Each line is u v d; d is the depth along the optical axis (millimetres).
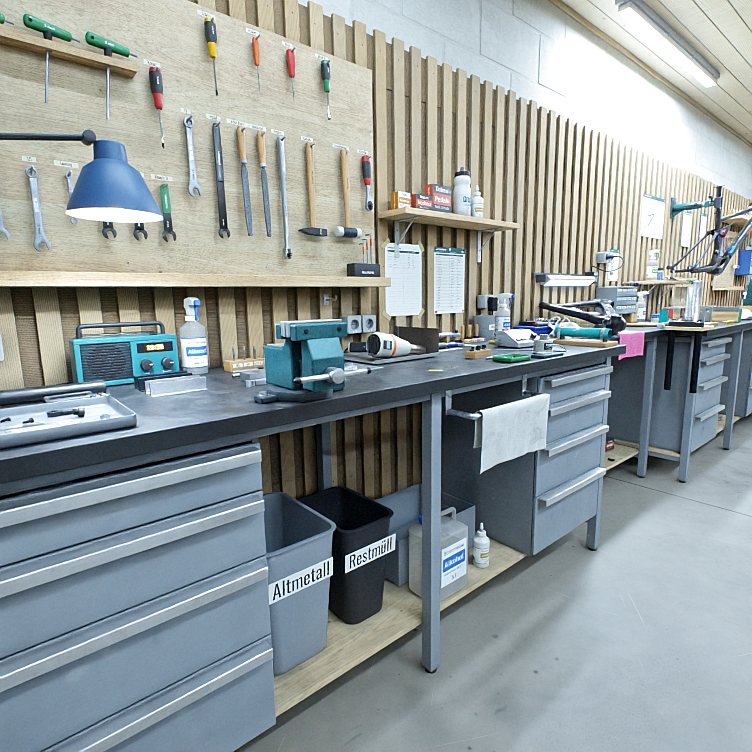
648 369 2814
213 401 1005
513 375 1448
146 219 1019
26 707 752
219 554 936
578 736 1227
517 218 2467
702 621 1646
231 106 1416
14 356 1181
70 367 1276
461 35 2130
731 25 2830
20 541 722
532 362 1509
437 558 1383
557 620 1663
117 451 753
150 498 838
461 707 1319
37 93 1121
